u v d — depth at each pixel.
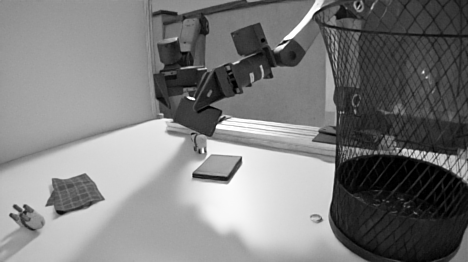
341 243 0.338
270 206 0.455
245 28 0.527
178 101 4.194
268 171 0.609
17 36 0.676
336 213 0.361
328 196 0.475
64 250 0.322
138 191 0.524
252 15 3.008
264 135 0.790
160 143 0.869
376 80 2.388
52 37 0.796
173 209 0.454
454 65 1.869
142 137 0.956
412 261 0.257
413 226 0.247
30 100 0.765
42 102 0.809
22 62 0.714
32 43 0.732
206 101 0.534
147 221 0.415
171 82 0.635
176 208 0.458
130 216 0.428
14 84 0.702
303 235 0.366
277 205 0.457
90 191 0.501
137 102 1.213
